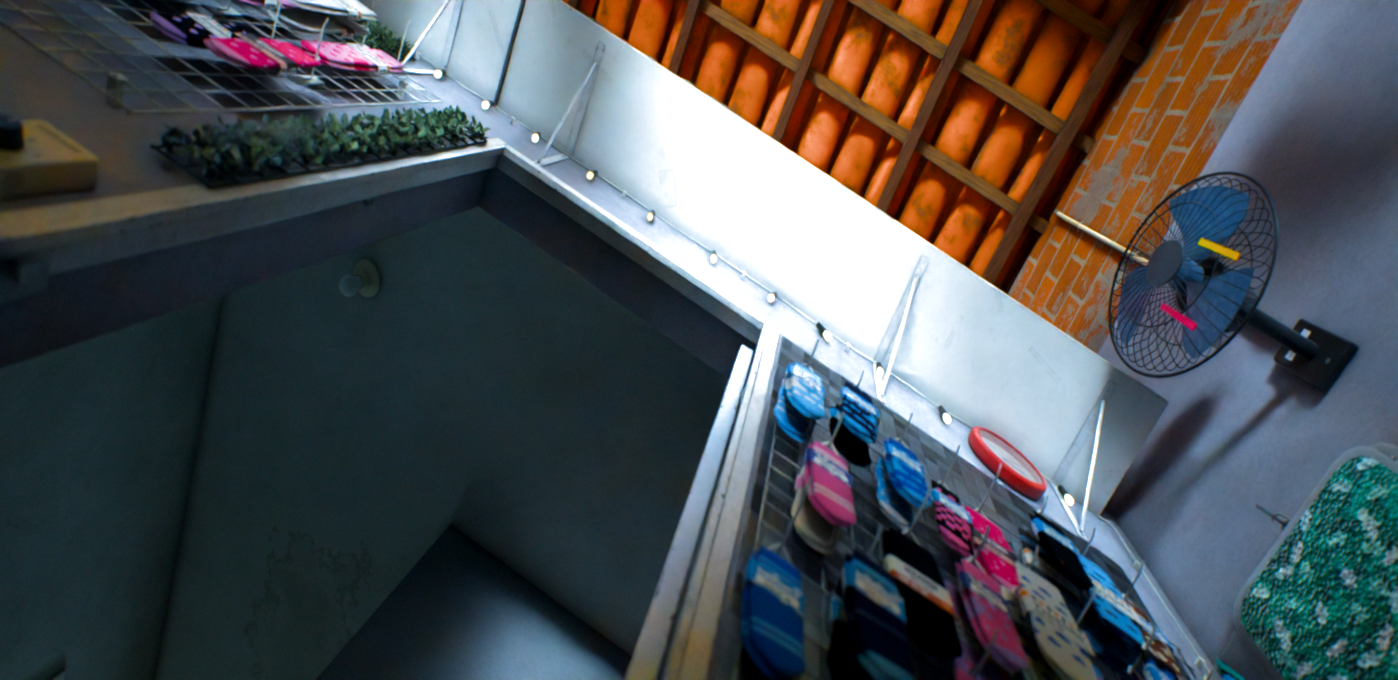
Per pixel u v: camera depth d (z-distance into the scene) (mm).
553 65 1958
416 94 1748
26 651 2395
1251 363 1690
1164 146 2502
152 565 2819
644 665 773
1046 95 3141
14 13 1063
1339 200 1633
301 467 2706
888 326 1908
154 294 940
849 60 3320
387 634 2132
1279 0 2181
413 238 2392
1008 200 3292
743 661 759
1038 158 3233
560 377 2381
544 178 1733
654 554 2445
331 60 1427
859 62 3314
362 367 2548
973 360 1878
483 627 2327
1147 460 1918
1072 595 1164
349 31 1567
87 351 2156
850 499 979
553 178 1740
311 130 1173
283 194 1037
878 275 1886
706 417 2296
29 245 715
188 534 2908
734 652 763
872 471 1288
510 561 2584
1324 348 1481
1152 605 1564
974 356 1875
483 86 2003
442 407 2508
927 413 1833
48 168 774
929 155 3330
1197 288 1581
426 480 2590
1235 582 1491
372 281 2440
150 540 2751
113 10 1243
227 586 2922
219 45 1132
